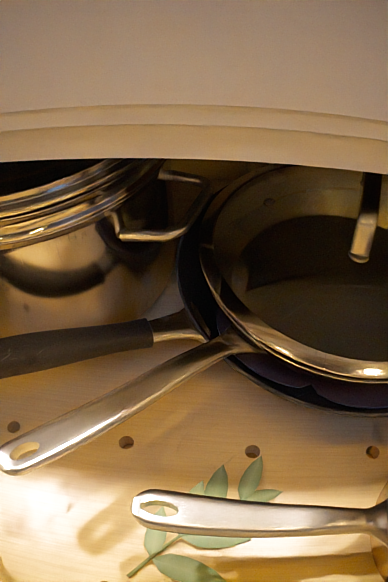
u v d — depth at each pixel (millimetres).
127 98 239
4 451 266
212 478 347
